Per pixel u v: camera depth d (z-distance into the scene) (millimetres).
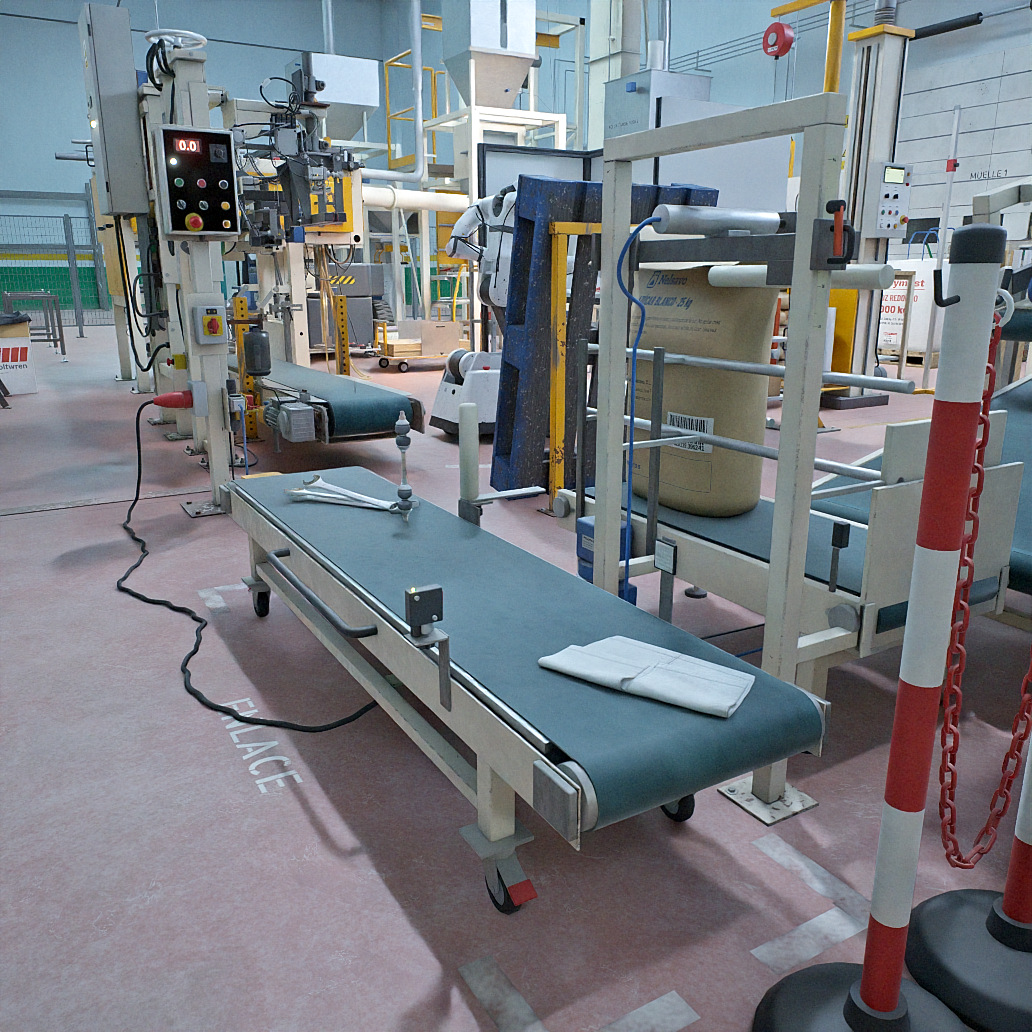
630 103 10232
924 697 870
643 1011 1081
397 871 1335
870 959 966
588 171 5754
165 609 2373
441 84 21232
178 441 4731
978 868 1341
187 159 2976
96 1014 1078
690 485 2007
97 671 2005
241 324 4603
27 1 19698
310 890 1294
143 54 21054
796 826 1443
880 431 5014
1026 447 2172
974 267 764
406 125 23173
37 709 1831
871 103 5410
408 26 22316
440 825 1446
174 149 2943
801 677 1647
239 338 4614
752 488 1998
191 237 3125
